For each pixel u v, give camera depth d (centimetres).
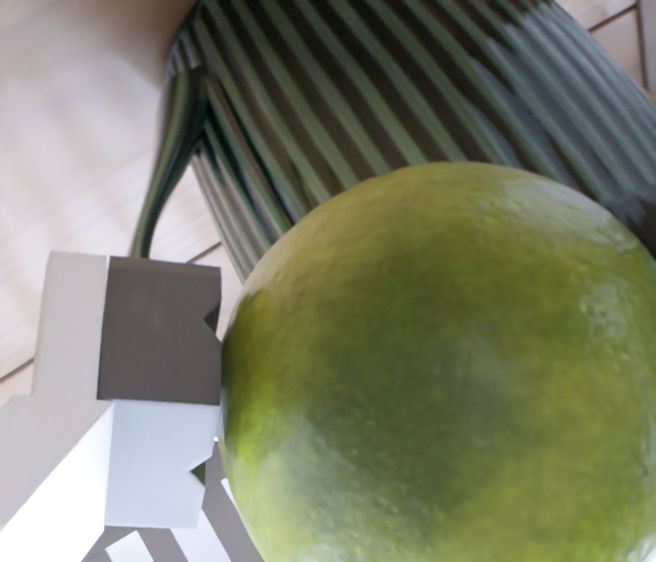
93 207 30.5
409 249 10.2
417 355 10.0
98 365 10.7
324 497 10.6
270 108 23.4
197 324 11.0
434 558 10.3
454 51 22.1
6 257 30.6
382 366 10.1
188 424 10.8
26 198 28.7
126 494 11.6
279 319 10.8
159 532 43.8
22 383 37.1
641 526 10.5
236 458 11.4
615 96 22.6
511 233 10.2
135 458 11.2
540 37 22.6
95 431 10.4
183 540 57.7
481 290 10.0
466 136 21.7
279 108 23.4
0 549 9.8
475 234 10.2
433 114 21.9
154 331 10.9
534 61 22.2
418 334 10.0
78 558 11.7
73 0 23.2
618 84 22.8
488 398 9.9
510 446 9.9
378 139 22.2
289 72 23.2
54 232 30.6
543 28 22.8
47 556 10.9
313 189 23.0
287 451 10.7
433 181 10.7
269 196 23.8
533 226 10.2
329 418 10.4
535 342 9.9
